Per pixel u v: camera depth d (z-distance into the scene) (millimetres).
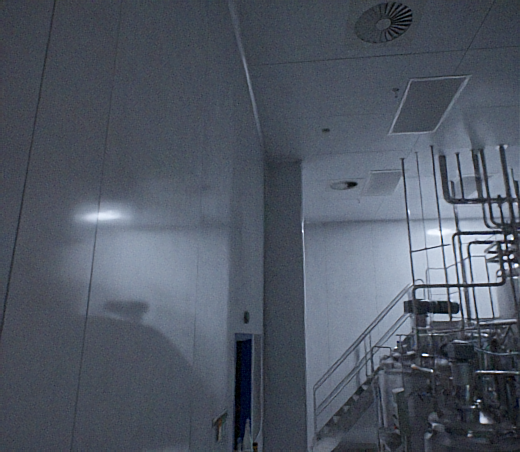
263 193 5675
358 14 3347
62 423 918
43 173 871
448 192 5745
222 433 2547
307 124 5089
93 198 1075
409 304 6124
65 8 967
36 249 842
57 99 927
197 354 2061
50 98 901
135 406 1307
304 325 5450
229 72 3181
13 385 768
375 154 5895
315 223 9336
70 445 947
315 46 3727
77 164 1003
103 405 1103
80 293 1003
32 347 823
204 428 2168
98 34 1123
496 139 5413
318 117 4925
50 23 908
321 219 9152
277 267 5684
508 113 4789
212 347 2393
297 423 5140
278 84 4293
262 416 4927
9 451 754
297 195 5918
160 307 1552
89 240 1051
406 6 3475
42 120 872
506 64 3939
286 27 3503
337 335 8648
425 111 4752
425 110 4731
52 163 903
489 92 4387
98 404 1077
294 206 5881
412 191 7354
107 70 1170
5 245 755
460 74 4095
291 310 5509
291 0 3222
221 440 2583
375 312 8669
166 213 1644
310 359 8594
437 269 8732
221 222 2736
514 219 5309
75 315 979
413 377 5451
